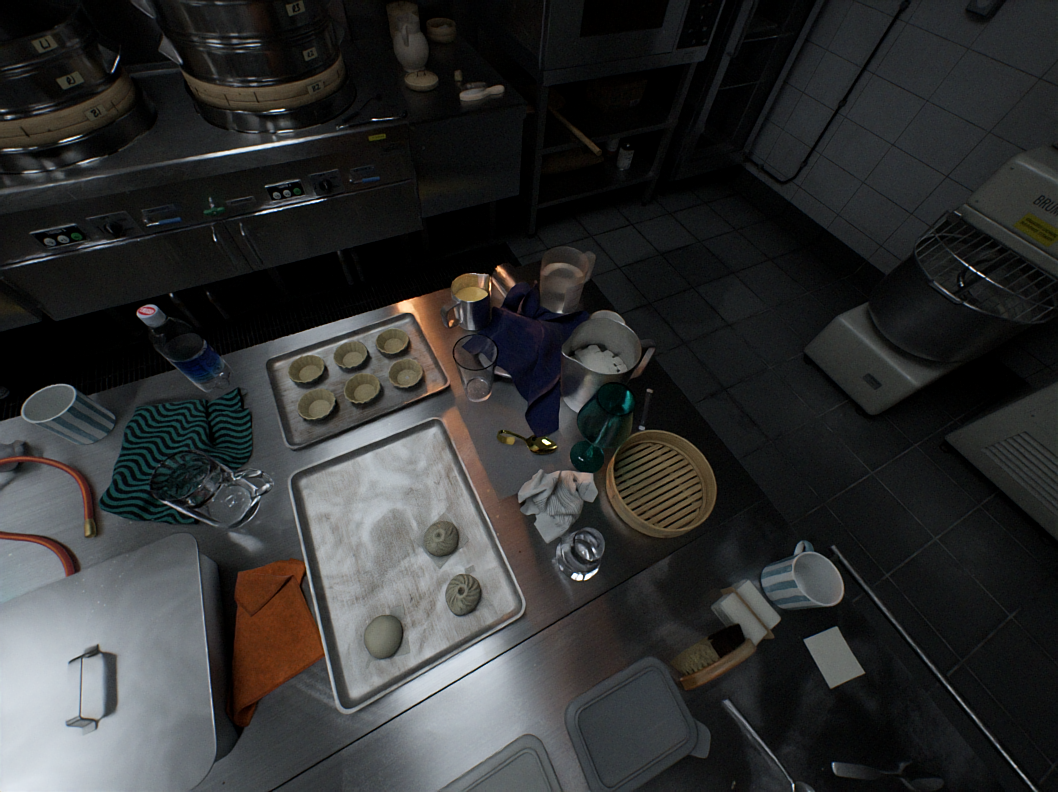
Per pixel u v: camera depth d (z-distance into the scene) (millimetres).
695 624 707
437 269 2271
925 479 1769
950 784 615
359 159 1583
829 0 2129
